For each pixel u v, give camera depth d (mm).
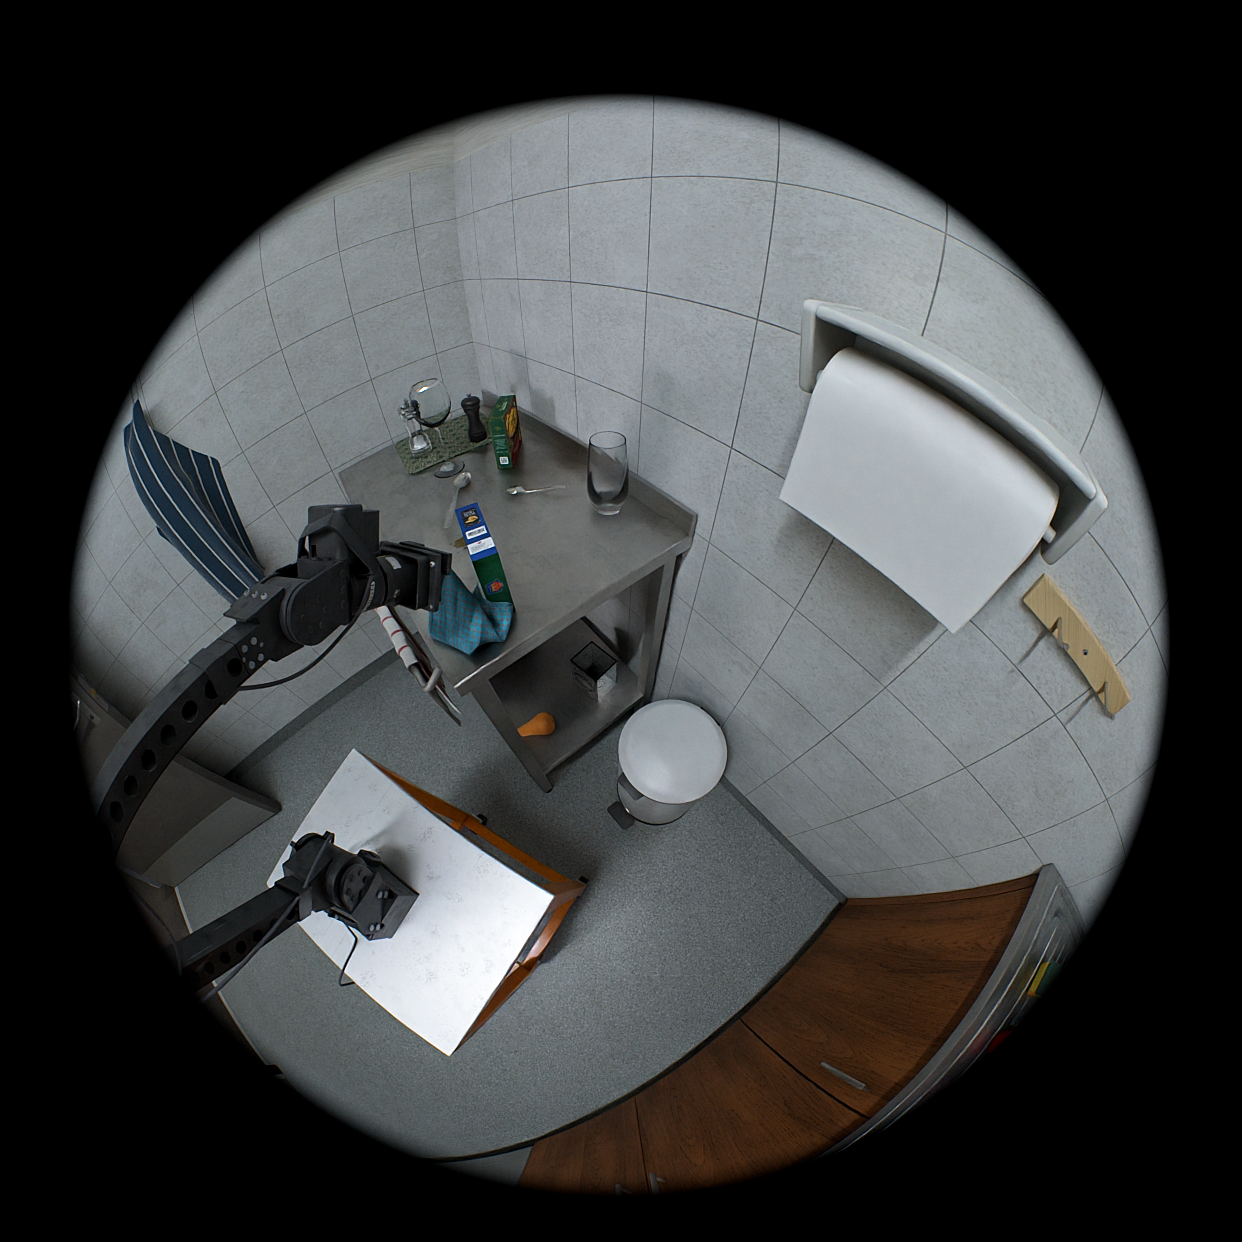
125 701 605
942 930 502
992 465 195
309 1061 573
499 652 575
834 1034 475
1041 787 341
